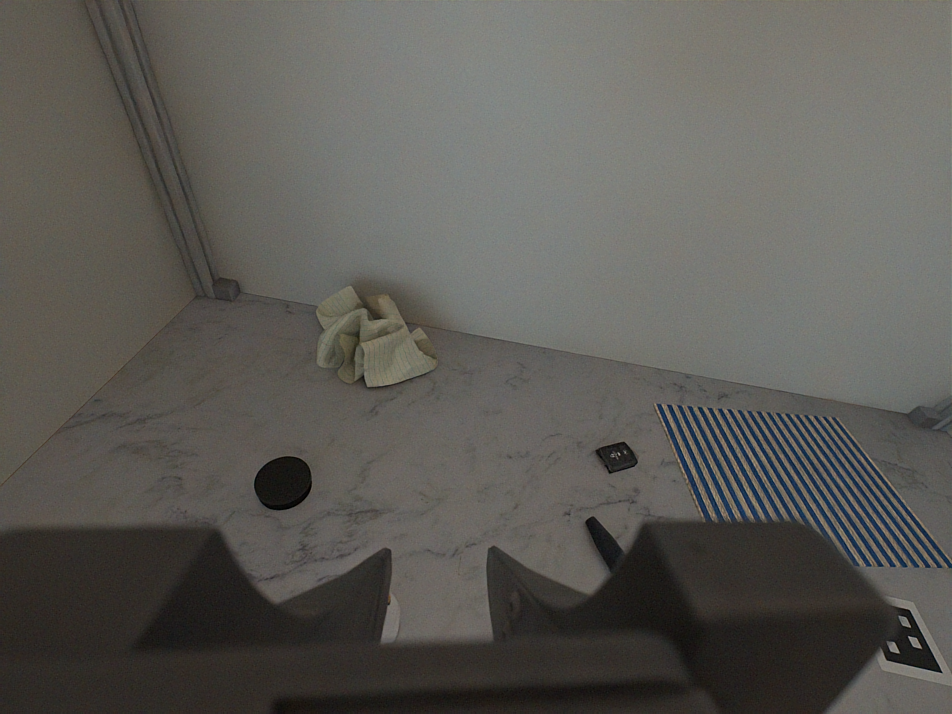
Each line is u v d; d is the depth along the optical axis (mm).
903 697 444
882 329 669
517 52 466
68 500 448
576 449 606
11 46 388
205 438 524
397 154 550
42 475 462
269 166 575
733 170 529
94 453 488
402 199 591
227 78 507
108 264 528
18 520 427
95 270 512
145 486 471
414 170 562
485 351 723
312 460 527
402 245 640
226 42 482
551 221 594
